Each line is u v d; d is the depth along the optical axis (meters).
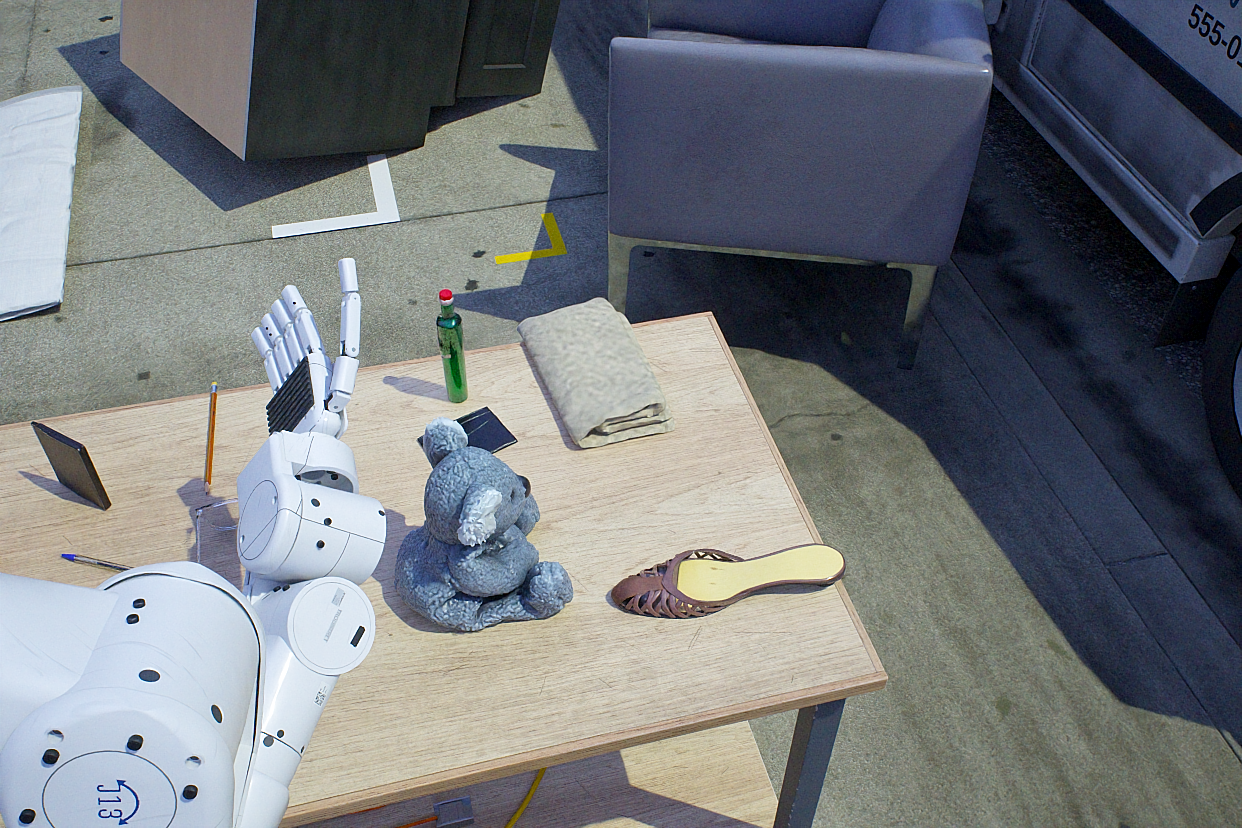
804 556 1.289
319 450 0.992
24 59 3.485
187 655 0.609
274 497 0.935
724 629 1.254
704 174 2.292
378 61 2.947
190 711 0.575
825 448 2.430
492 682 1.205
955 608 2.153
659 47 2.132
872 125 2.170
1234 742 1.973
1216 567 2.228
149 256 2.848
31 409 2.481
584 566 1.310
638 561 1.316
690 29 2.739
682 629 1.253
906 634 2.112
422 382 1.514
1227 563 2.235
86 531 1.337
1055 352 2.645
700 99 2.182
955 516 2.306
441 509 1.162
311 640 0.912
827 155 2.226
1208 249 2.287
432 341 2.646
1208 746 1.967
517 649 1.233
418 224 2.953
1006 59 2.797
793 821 1.465
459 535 1.141
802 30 2.616
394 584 1.254
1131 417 2.504
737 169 2.274
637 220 2.397
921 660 2.075
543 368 1.507
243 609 0.681
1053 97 2.645
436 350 2.625
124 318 2.687
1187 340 2.475
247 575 0.980
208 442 1.426
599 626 1.254
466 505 1.131
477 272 2.822
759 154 2.244
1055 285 2.812
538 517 1.330
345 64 2.885
